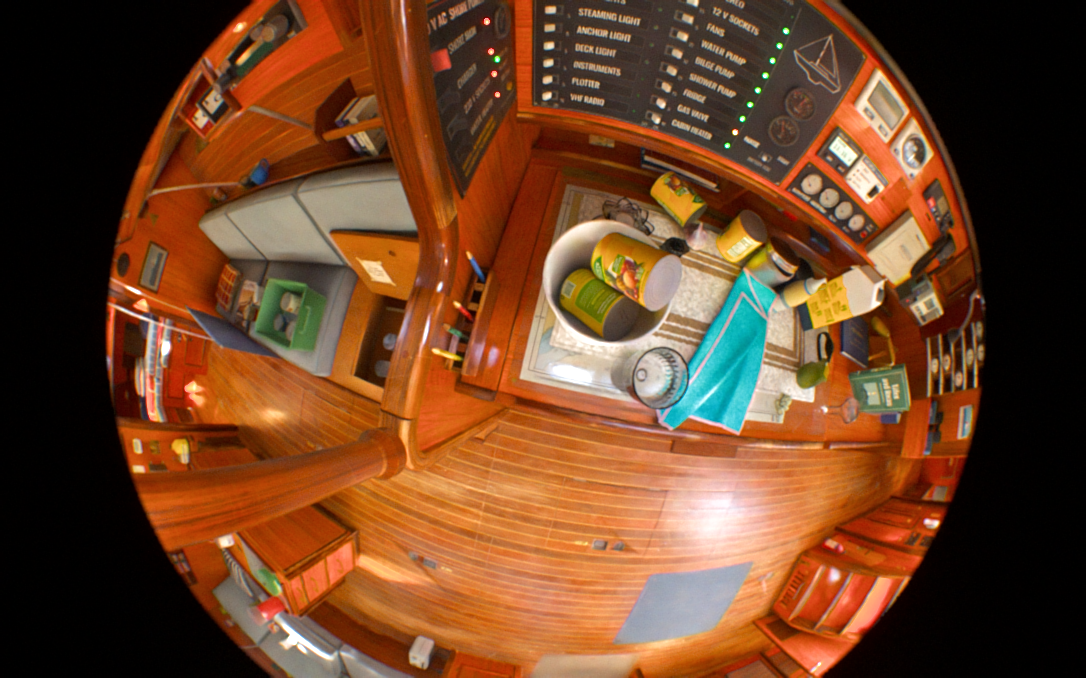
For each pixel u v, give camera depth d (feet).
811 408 1.497
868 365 1.545
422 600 3.369
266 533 1.838
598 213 1.751
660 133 1.181
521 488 3.949
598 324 1.249
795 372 1.537
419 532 3.735
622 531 3.776
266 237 2.518
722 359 1.551
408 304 0.991
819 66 0.330
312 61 0.305
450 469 3.996
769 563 3.355
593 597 3.471
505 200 1.613
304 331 2.561
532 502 3.901
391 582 3.429
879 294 0.822
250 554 1.327
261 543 1.569
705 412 1.510
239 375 4.194
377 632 2.914
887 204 0.625
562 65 0.926
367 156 2.092
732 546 3.576
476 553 3.684
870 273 0.887
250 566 1.247
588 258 1.530
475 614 3.347
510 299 1.658
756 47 0.471
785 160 0.947
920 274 0.675
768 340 1.585
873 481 3.409
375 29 0.265
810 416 1.484
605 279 1.231
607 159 1.880
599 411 1.533
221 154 1.487
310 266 3.174
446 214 0.865
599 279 1.338
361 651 1.982
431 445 1.279
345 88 1.505
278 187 1.896
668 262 1.016
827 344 1.522
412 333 0.968
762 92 0.674
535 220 1.762
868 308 0.898
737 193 1.607
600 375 1.572
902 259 0.742
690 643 2.931
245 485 0.231
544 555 3.694
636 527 3.784
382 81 0.407
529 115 1.249
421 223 0.884
